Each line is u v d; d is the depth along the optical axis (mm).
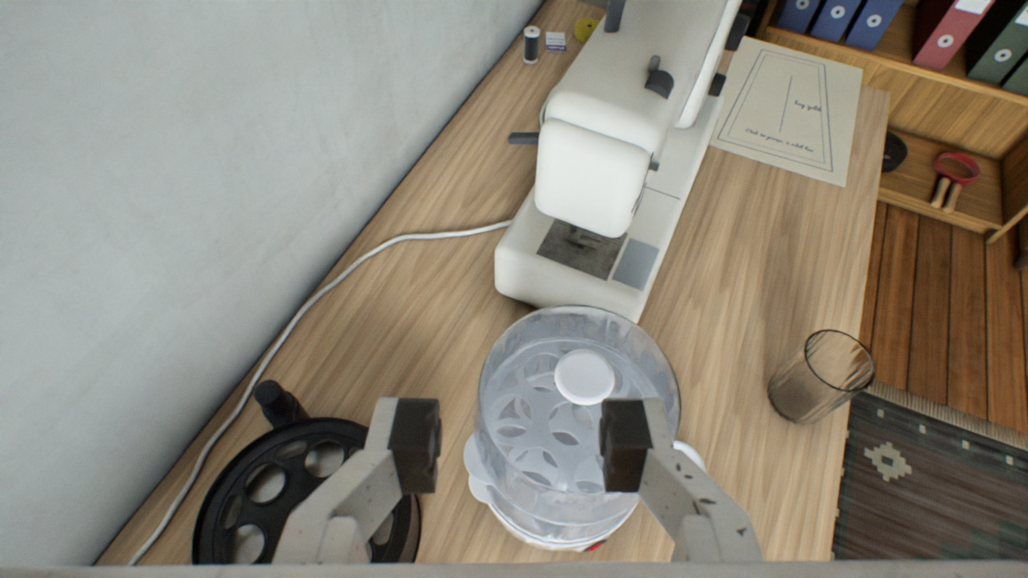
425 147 810
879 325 1578
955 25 1382
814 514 556
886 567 100
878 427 1408
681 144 706
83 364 423
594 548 498
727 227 754
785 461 584
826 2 1457
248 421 577
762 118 879
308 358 619
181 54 403
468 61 837
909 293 1645
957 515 1300
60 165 355
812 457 588
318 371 611
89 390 436
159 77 394
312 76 537
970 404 1460
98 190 383
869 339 1551
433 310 660
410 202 749
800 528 548
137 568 98
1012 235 1790
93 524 491
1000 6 1418
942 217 1797
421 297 669
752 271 716
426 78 740
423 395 602
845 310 691
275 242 577
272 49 479
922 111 1848
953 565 100
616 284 585
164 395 512
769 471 577
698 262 720
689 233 745
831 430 605
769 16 1519
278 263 594
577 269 592
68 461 442
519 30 977
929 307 1621
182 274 479
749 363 644
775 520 551
